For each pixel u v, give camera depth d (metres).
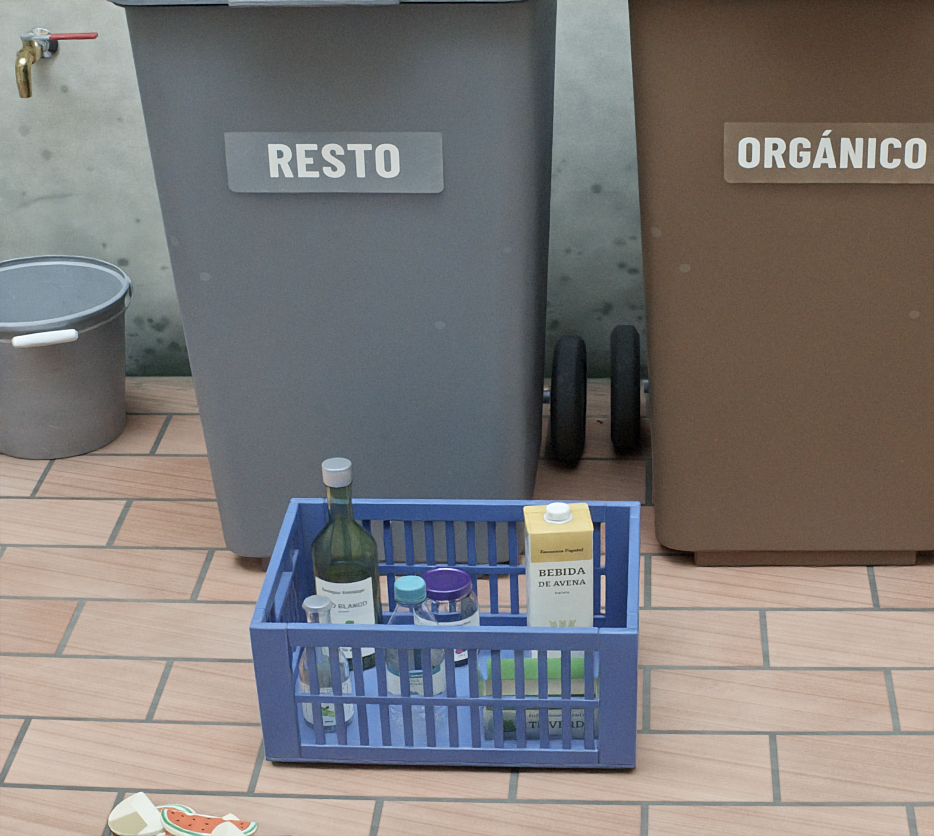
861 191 2.335
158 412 3.127
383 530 2.450
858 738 2.303
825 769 2.251
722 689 2.404
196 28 2.241
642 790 2.229
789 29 2.227
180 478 2.928
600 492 2.856
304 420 2.527
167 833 2.137
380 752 2.260
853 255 2.383
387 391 2.492
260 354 2.478
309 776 2.270
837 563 2.649
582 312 3.135
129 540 2.768
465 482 2.558
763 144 2.306
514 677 2.327
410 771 2.275
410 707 2.225
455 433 2.517
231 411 2.530
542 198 2.560
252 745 2.328
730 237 2.379
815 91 2.268
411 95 2.265
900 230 2.361
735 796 2.213
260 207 2.363
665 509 2.617
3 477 2.945
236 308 2.444
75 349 2.895
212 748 2.324
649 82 2.280
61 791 2.252
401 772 2.273
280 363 2.483
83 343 2.898
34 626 2.572
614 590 2.467
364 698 2.221
